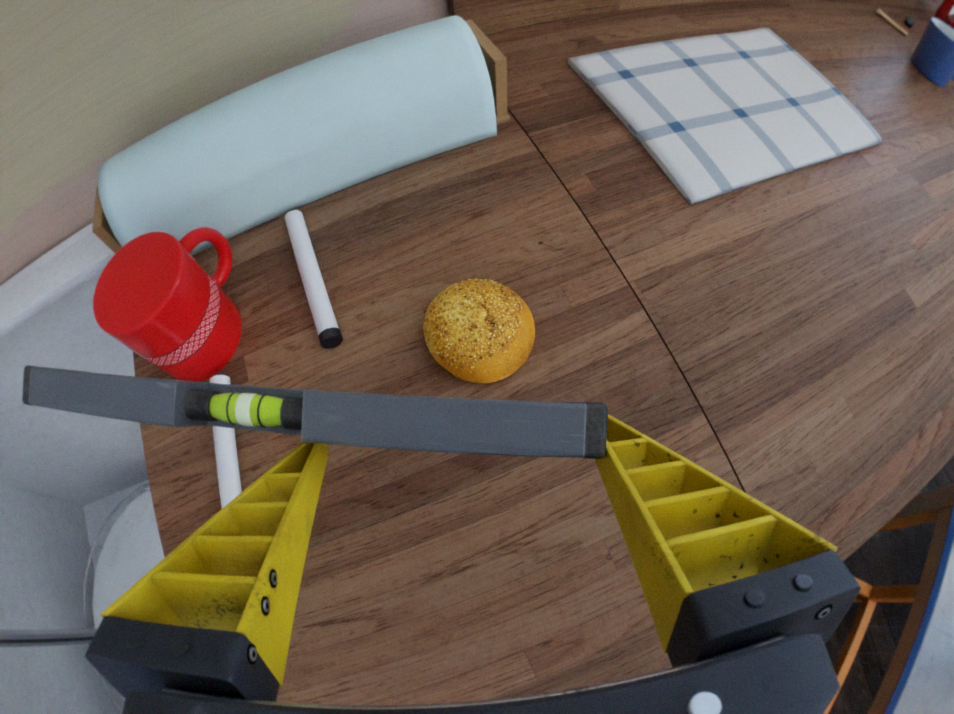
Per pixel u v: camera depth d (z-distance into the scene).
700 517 0.120
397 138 0.396
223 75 0.435
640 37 0.496
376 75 0.360
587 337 0.351
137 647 0.078
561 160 0.418
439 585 0.291
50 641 0.462
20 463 0.803
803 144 0.414
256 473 0.326
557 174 0.411
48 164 0.400
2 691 0.534
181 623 0.107
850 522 0.281
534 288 0.368
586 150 0.422
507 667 0.268
